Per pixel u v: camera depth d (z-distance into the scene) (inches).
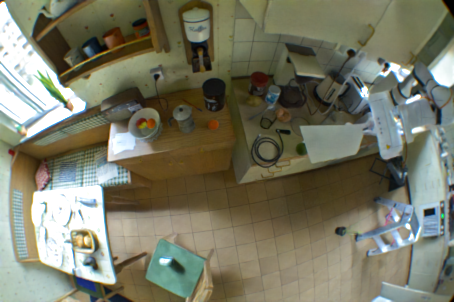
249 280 55.09
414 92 45.34
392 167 53.00
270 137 35.27
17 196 31.40
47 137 38.06
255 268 56.80
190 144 36.20
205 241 60.29
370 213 62.40
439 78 20.60
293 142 35.04
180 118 31.09
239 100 38.06
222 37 27.81
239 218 63.32
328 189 66.85
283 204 65.04
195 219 62.93
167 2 18.07
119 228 60.18
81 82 27.57
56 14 7.92
